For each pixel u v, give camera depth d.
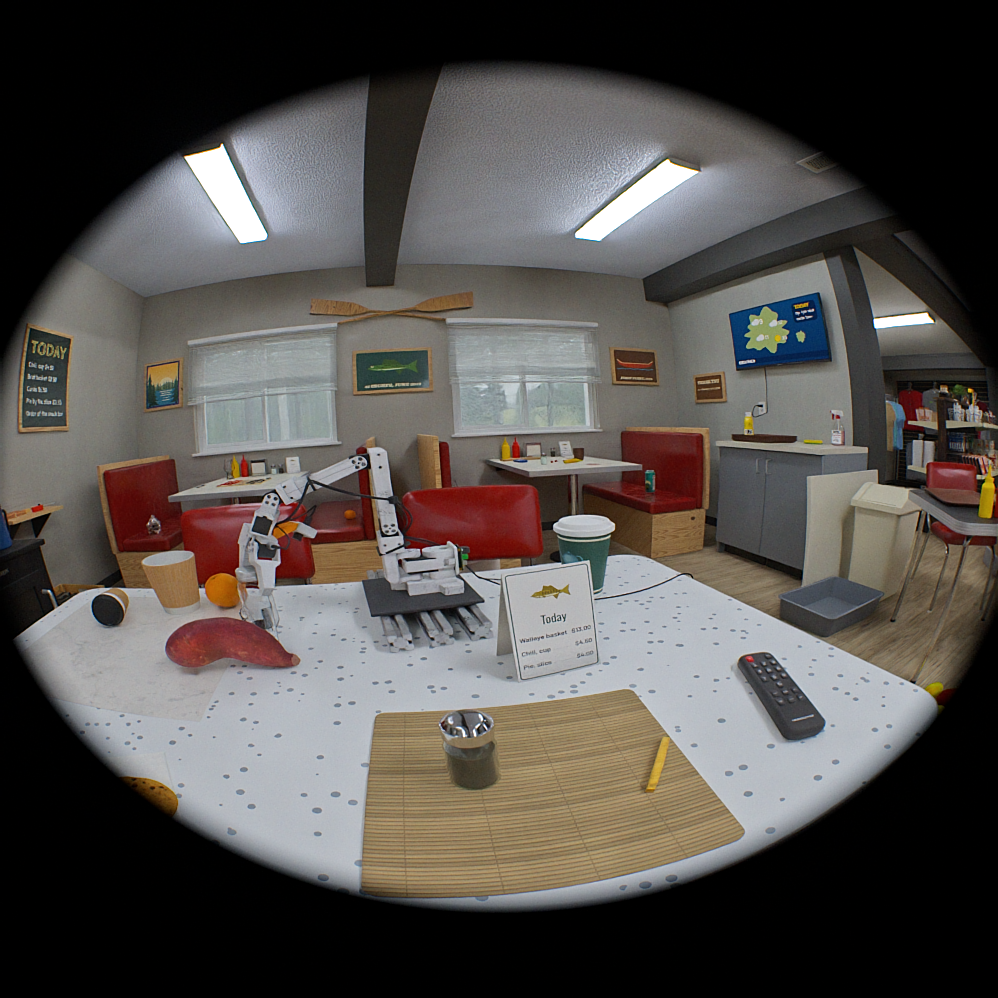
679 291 3.429
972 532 0.805
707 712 0.356
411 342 3.427
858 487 2.045
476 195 2.098
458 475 3.696
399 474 3.584
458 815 0.239
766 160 1.314
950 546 2.231
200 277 2.703
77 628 0.474
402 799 0.256
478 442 3.689
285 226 2.182
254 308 3.059
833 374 2.270
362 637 0.578
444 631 0.553
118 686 0.351
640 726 0.348
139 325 2.776
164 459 2.970
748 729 0.312
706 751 0.294
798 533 2.190
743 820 0.191
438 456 2.495
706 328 3.437
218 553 1.143
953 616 1.292
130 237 1.629
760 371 2.941
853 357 2.062
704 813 0.210
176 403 3.012
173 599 0.593
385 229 2.149
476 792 0.269
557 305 3.645
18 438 1.407
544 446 3.824
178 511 3.071
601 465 2.877
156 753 0.251
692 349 3.695
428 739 0.346
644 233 2.647
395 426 3.514
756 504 2.535
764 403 2.964
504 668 0.492
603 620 0.614
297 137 1.186
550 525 3.947
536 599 0.475
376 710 0.398
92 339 2.088
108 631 0.492
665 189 1.830
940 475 1.675
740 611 0.587
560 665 0.473
